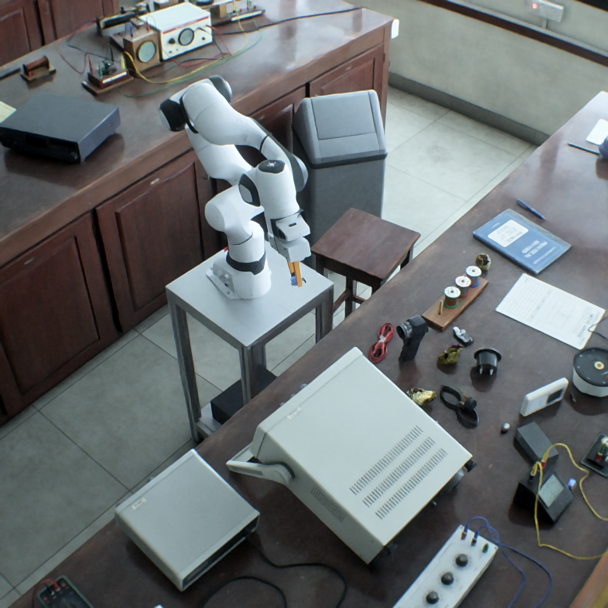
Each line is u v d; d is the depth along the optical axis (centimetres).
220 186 360.7
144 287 350.0
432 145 478.8
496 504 196.6
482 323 243.6
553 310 247.3
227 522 182.0
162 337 362.9
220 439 212.1
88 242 310.4
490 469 204.6
